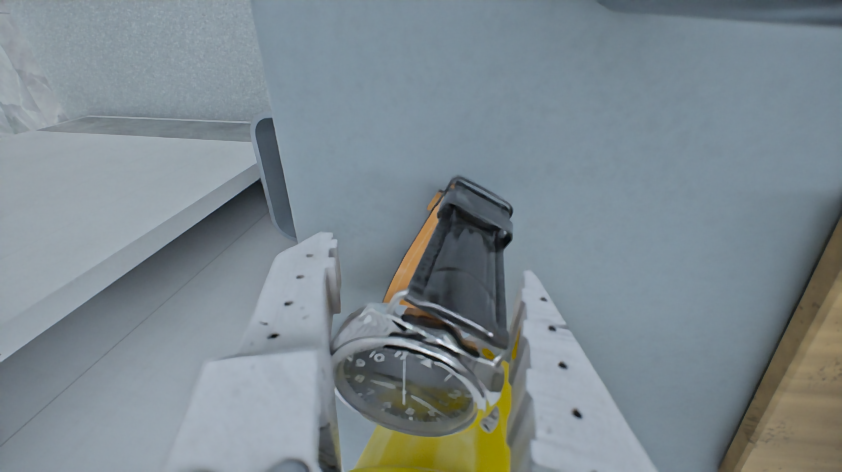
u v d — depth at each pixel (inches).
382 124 4.53
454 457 4.64
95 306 27.75
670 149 3.94
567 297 5.49
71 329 25.82
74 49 44.71
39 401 21.30
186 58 41.98
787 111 3.50
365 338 2.88
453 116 4.27
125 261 21.27
